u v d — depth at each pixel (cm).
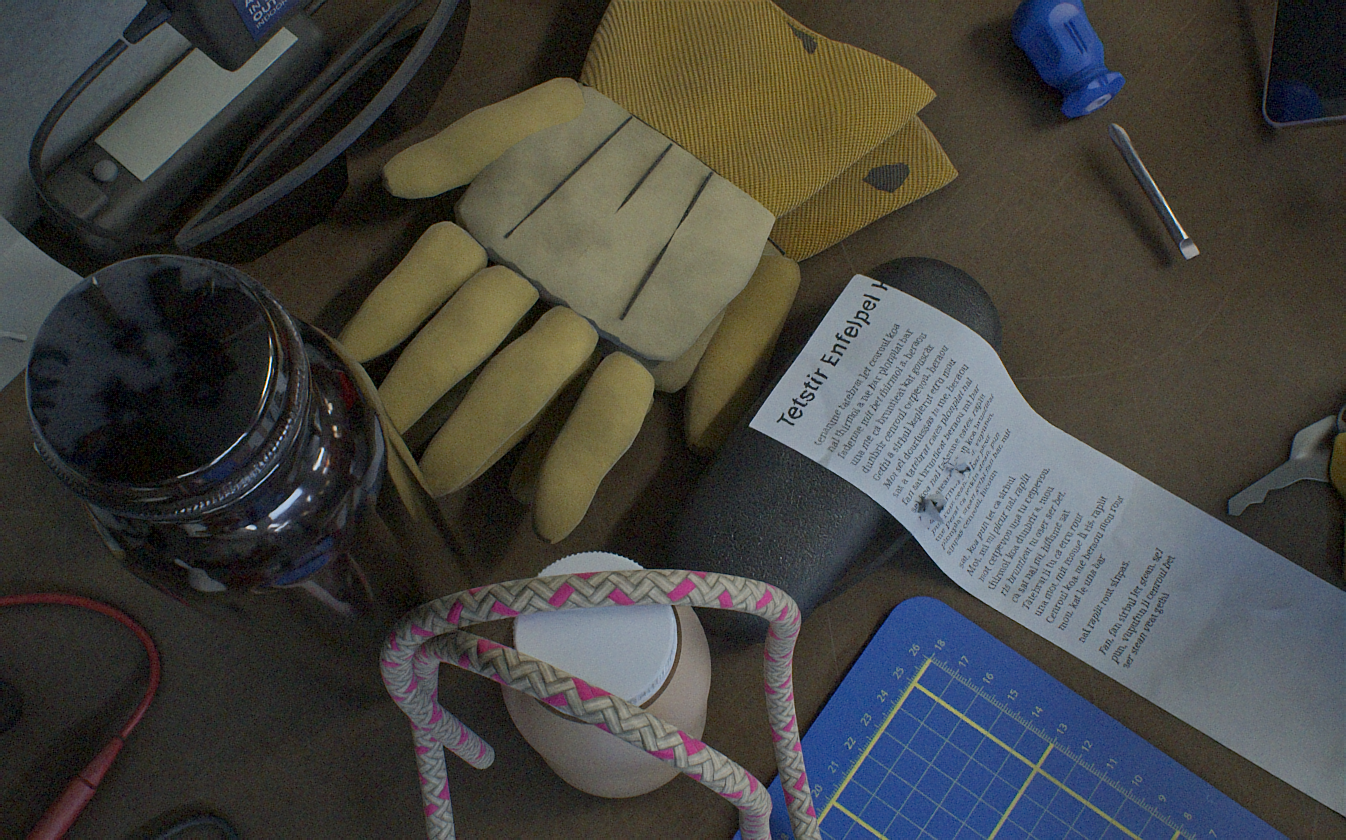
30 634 57.5
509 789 55.9
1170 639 57.4
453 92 64.0
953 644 57.1
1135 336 60.9
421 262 58.1
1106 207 62.5
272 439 33.1
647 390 57.5
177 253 61.9
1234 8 65.1
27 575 58.2
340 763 56.2
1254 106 63.8
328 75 60.4
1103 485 59.1
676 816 55.7
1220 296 61.4
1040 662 57.3
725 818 55.6
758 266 60.6
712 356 59.4
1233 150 63.2
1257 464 59.4
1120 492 59.1
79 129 60.9
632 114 60.3
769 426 56.0
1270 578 58.1
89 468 31.9
